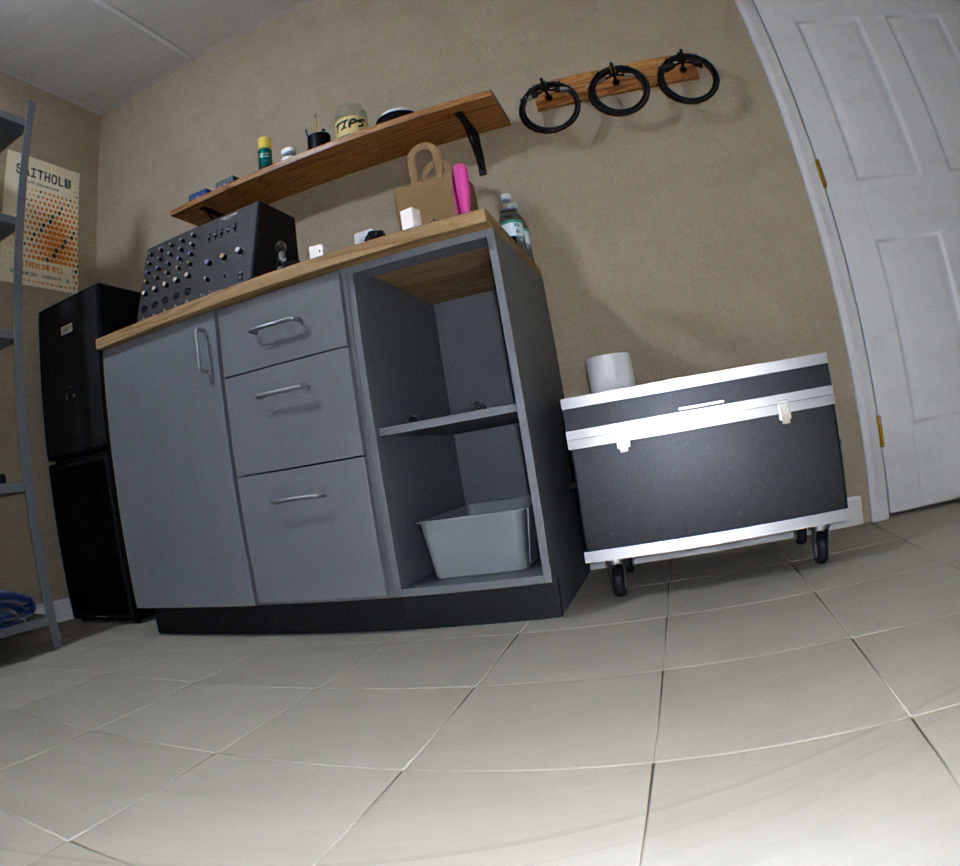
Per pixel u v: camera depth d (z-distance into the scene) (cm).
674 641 106.0
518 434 191.1
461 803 63.2
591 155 185.2
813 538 131.7
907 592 95.2
